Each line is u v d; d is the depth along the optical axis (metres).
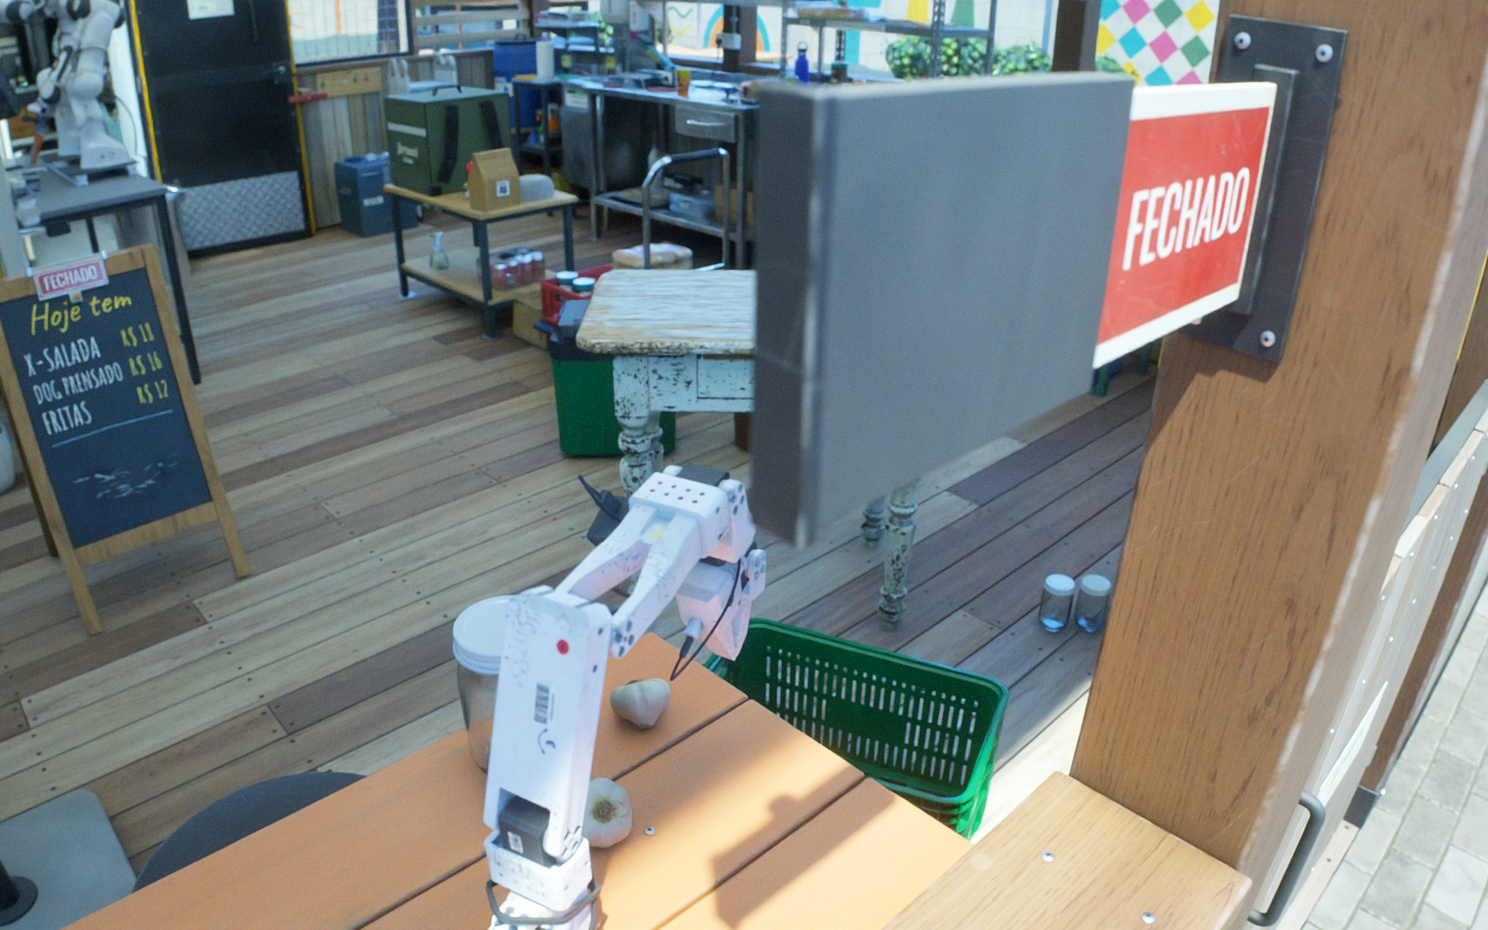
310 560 2.760
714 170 5.871
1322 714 0.628
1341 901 1.782
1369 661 1.079
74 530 2.349
